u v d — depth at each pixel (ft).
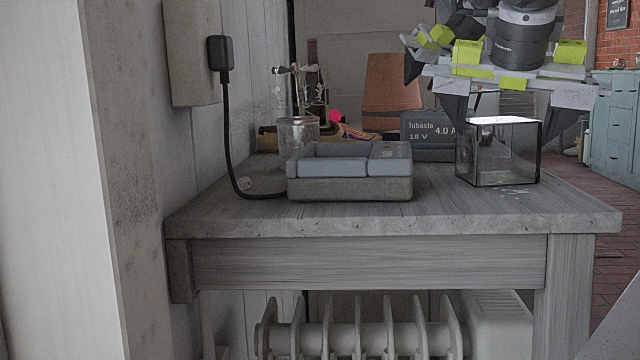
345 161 1.838
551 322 1.740
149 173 1.487
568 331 1.741
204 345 2.059
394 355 2.232
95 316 1.311
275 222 1.734
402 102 3.655
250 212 1.819
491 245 1.729
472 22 2.546
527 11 1.731
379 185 1.835
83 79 1.183
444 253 1.749
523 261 1.731
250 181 2.179
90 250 1.273
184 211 1.873
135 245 1.386
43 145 1.226
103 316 1.309
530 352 2.175
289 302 4.593
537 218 1.653
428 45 2.615
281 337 2.434
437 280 1.771
